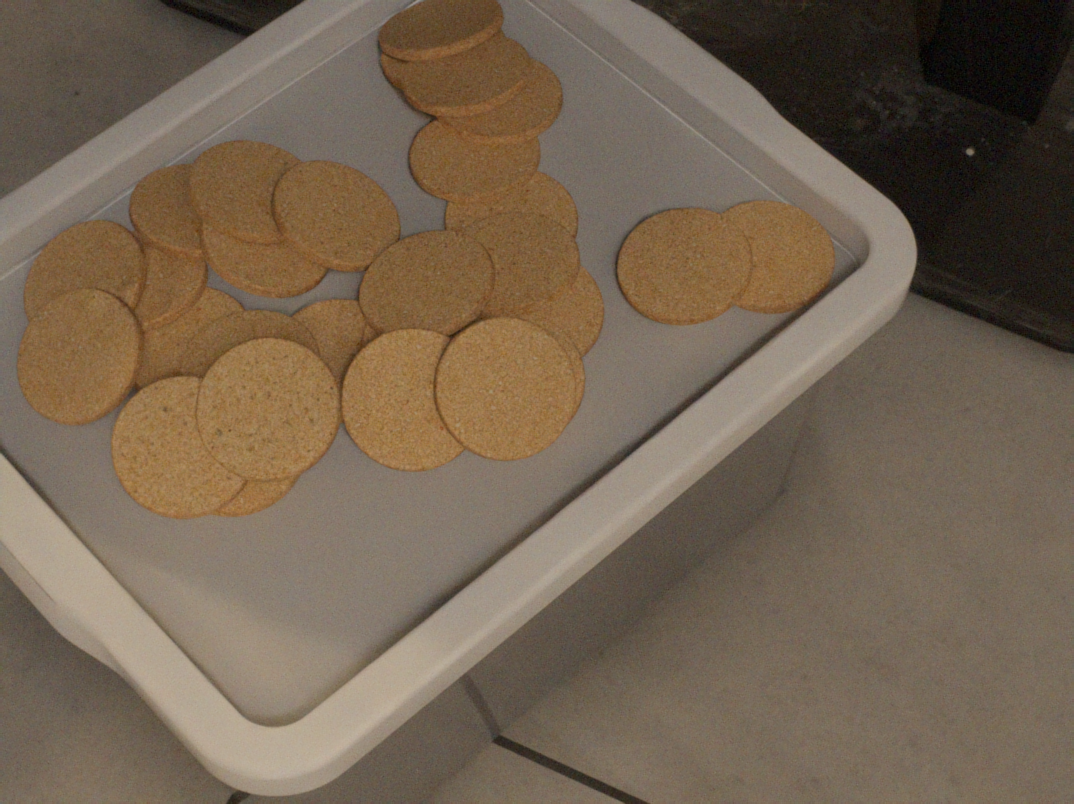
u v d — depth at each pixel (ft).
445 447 3.203
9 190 4.396
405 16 3.667
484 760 3.684
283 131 3.597
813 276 3.388
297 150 3.579
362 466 3.242
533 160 3.486
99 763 3.678
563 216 3.458
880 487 3.992
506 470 3.227
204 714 2.906
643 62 3.599
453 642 2.968
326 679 3.022
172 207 3.419
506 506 3.187
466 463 3.238
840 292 3.306
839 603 3.855
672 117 3.606
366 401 3.197
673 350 3.348
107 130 3.494
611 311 3.400
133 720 3.724
